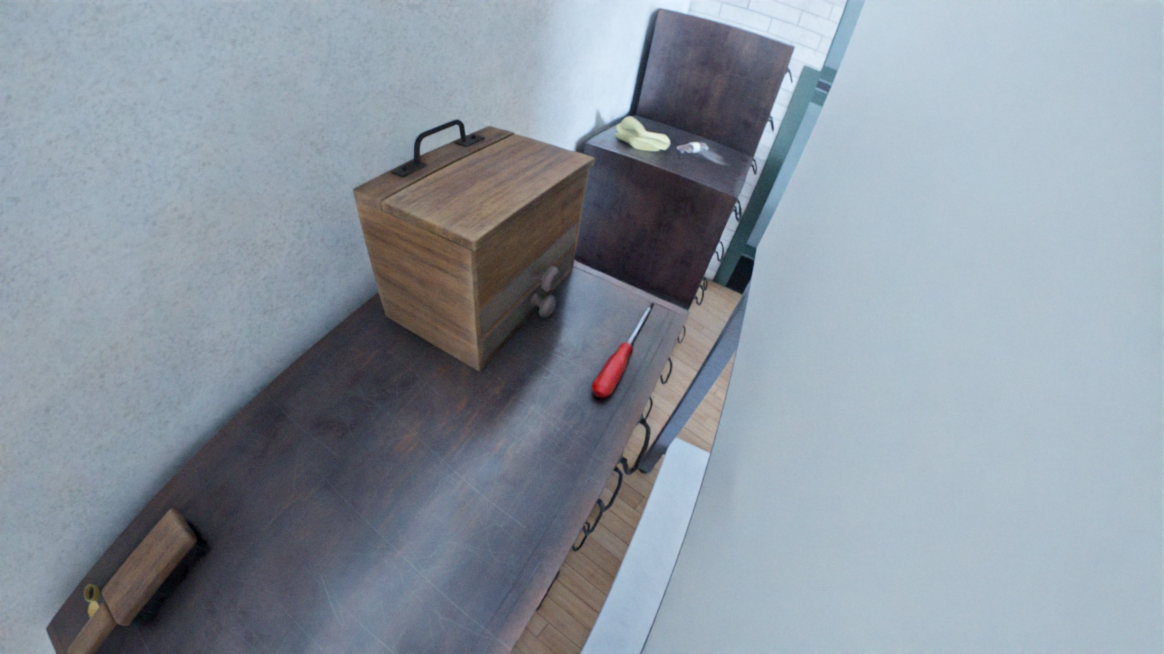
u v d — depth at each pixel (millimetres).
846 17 1273
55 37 103
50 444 193
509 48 608
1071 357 54
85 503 234
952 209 124
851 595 100
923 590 73
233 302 378
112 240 221
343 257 518
